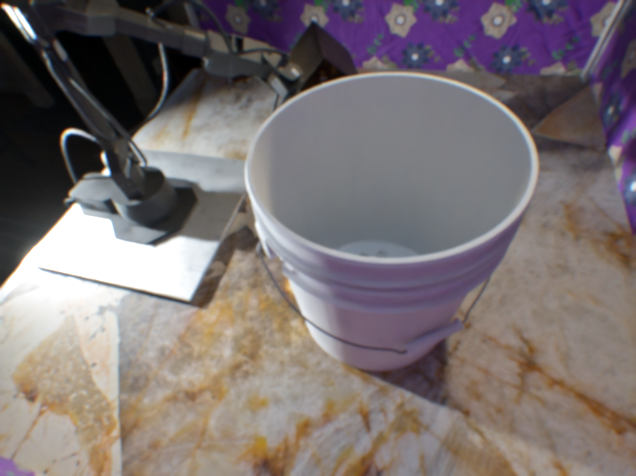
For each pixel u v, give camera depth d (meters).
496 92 1.005
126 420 0.587
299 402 0.574
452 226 0.573
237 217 0.830
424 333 0.468
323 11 1.060
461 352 0.593
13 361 0.674
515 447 0.507
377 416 0.550
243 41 0.607
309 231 0.635
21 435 0.592
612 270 0.650
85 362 0.656
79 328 0.700
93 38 2.235
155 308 0.708
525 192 0.328
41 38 0.514
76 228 0.847
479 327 0.615
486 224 0.467
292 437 0.546
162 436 0.567
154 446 0.559
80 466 0.554
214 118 1.082
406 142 0.537
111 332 0.687
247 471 0.526
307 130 0.498
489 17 0.957
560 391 0.543
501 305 0.634
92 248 0.804
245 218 0.825
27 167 2.376
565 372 0.558
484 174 0.460
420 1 0.972
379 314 0.393
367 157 0.573
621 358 0.561
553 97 0.964
